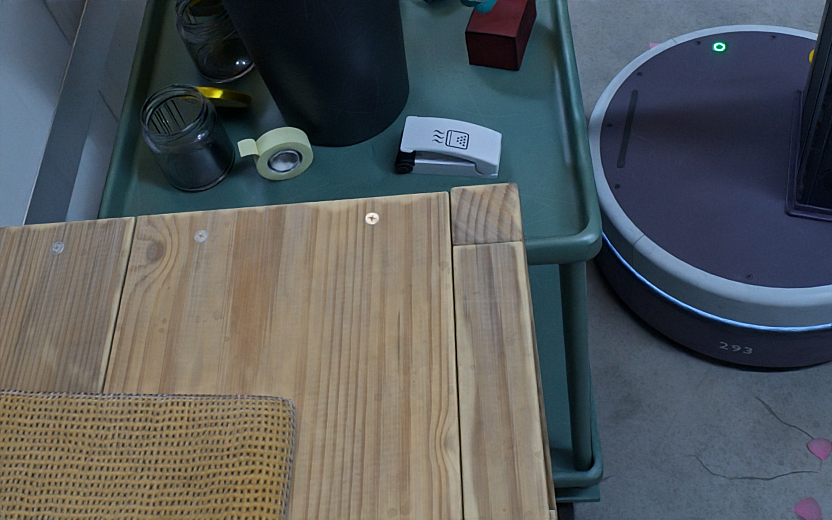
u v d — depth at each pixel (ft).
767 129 4.904
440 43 3.341
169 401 1.585
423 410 1.549
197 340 1.715
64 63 3.386
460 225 1.751
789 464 4.627
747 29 5.332
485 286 1.664
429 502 1.458
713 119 5.009
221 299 1.757
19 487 1.563
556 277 4.762
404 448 1.518
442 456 1.497
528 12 3.201
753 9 6.405
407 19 3.446
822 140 4.161
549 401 4.386
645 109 5.136
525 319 1.610
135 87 3.384
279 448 1.506
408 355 1.614
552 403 4.377
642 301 4.972
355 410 1.573
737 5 6.454
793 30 5.267
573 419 3.750
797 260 4.437
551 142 2.986
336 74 2.840
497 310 1.631
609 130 5.100
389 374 1.600
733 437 4.756
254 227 1.842
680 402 4.914
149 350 1.722
